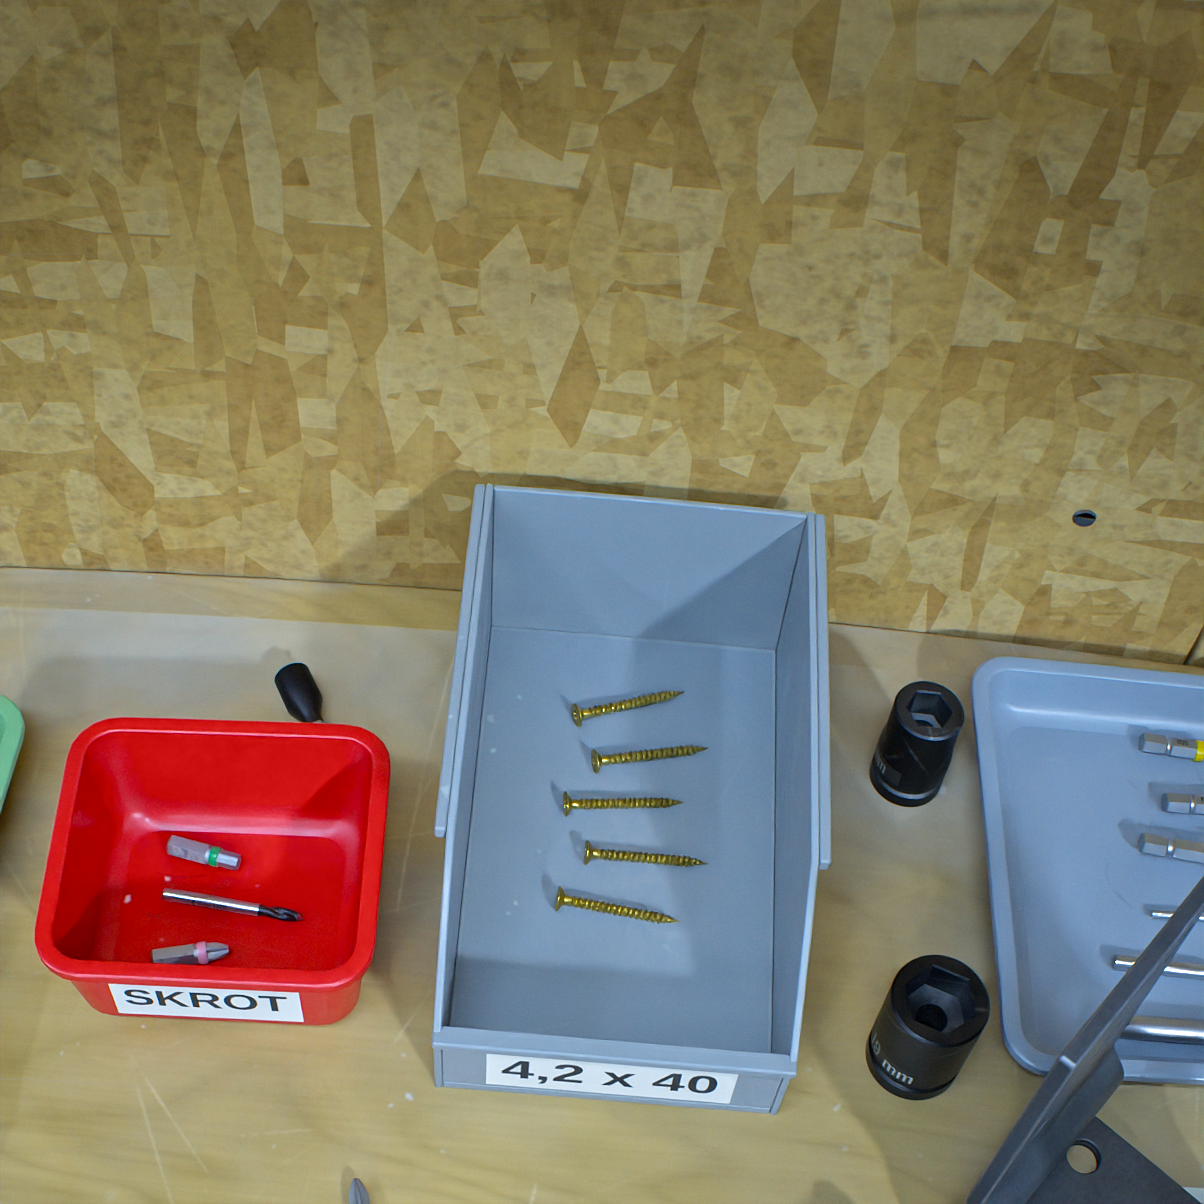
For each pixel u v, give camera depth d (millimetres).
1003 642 638
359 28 431
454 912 546
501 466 584
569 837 594
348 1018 570
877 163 456
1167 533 577
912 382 531
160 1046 565
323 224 495
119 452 589
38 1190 544
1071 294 489
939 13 408
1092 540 585
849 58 426
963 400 535
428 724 617
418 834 598
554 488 592
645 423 560
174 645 630
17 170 479
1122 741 617
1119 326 498
